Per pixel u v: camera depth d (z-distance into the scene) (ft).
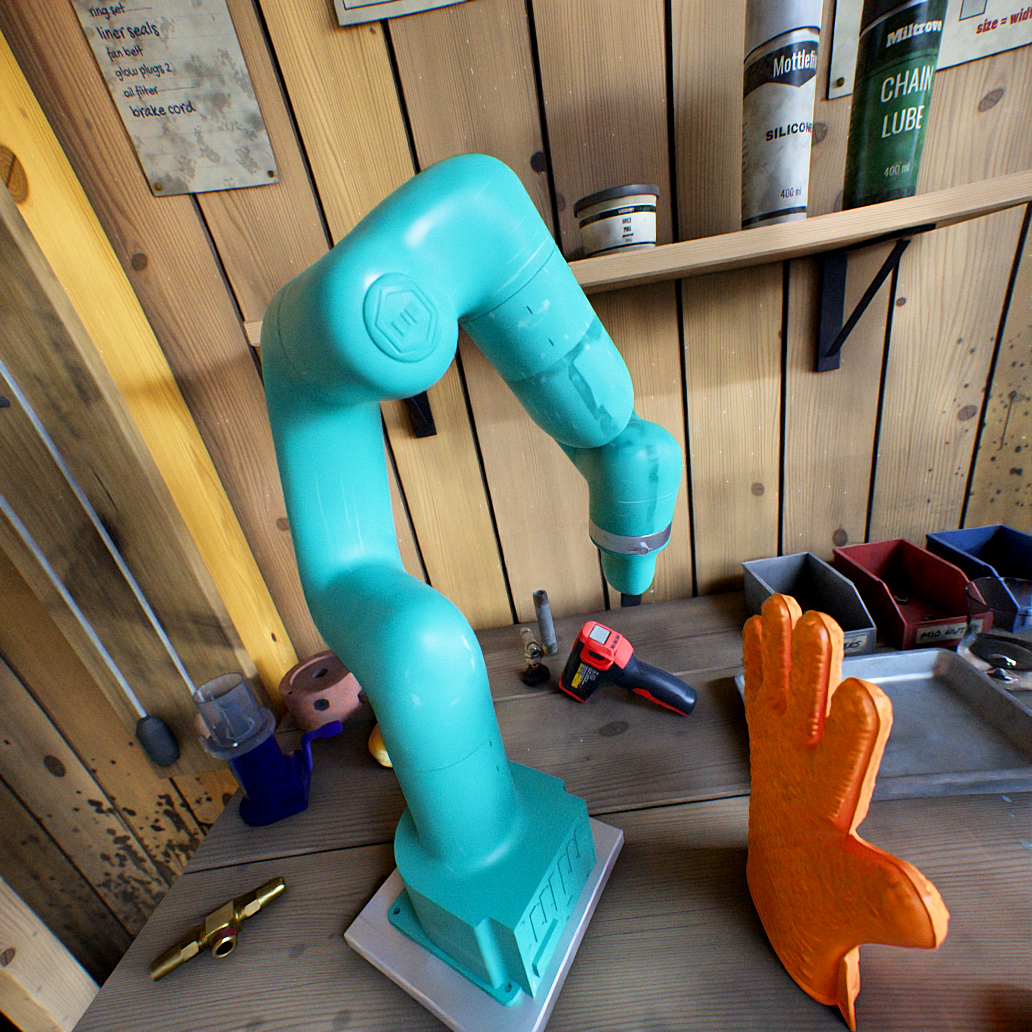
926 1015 1.081
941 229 2.070
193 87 1.828
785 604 1.000
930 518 2.578
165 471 2.061
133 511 1.904
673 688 1.880
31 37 1.794
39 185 1.772
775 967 1.177
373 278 0.769
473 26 1.786
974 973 1.131
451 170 0.846
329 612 1.150
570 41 1.806
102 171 1.931
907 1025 1.071
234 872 1.625
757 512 2.540
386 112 1.872
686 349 2.223
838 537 2.605
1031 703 1.741
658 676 1.900
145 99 1.842
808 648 0.876
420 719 1.002
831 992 1.099
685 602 2.663
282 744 2.142
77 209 1.891
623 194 1.624
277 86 1.842
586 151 1.928
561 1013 1.160
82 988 3.026
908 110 1.602
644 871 1.414
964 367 2.286
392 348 0.800
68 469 1.764
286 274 2.072
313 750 2.077
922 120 1.623
